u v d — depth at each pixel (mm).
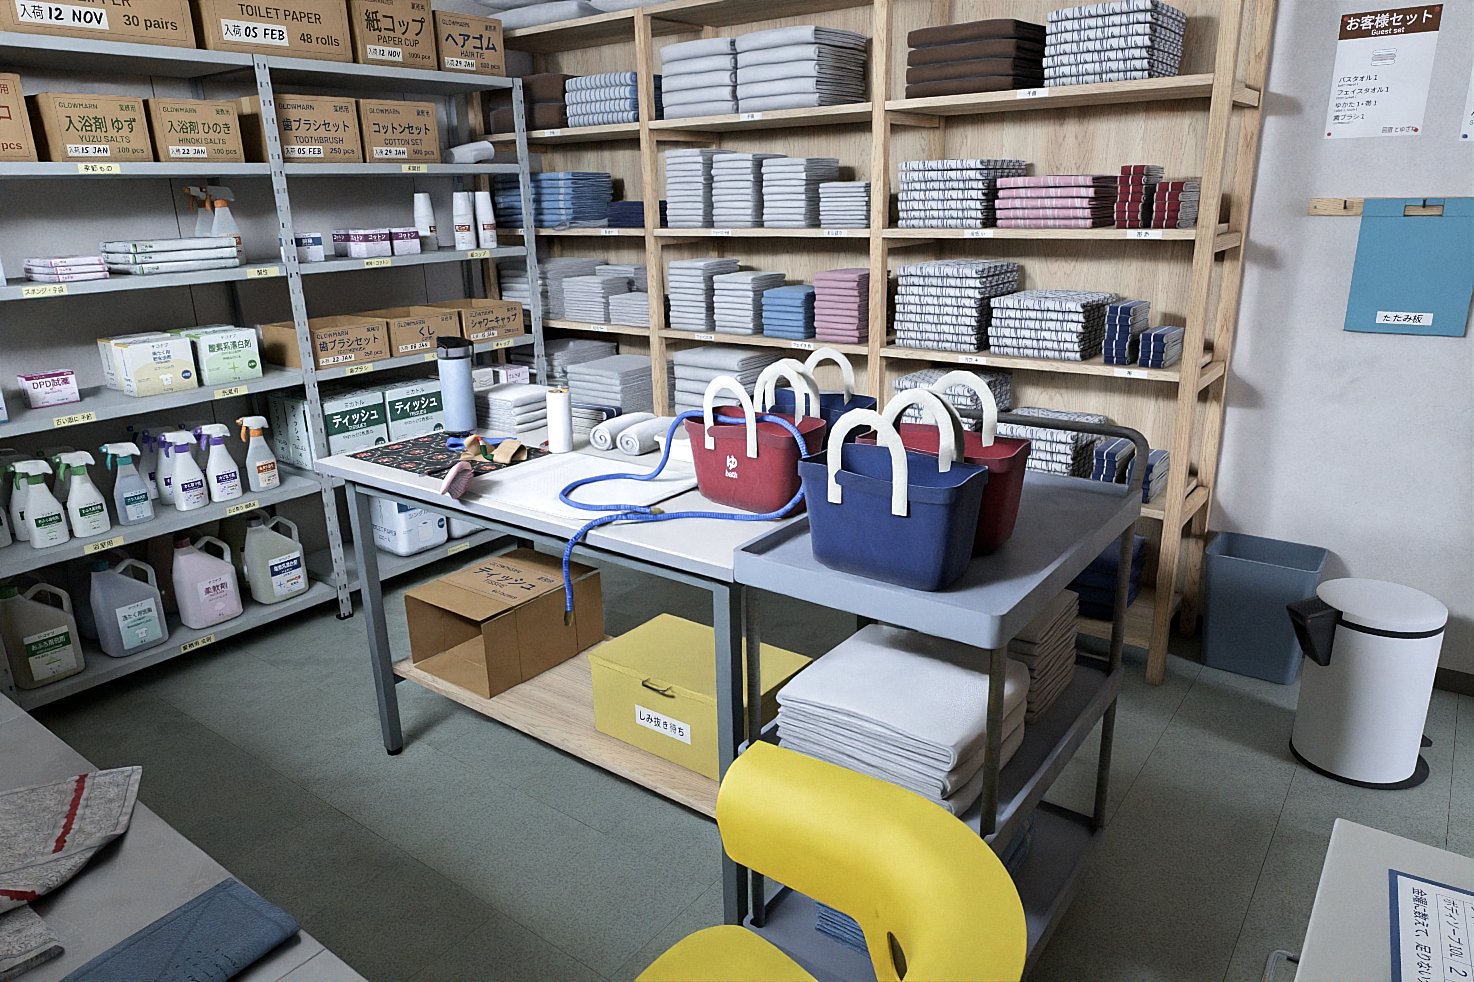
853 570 1434
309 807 2319
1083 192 2588
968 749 1405
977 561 1488
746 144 3616
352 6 3068
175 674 2995
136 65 2751
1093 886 1988
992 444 1569
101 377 3010
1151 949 1821
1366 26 2436
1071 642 1809
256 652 3126
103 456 3050
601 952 1851
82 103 2531
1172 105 2735
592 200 3808
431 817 2269
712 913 1943
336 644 3167
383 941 1894
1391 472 2646
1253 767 2372
